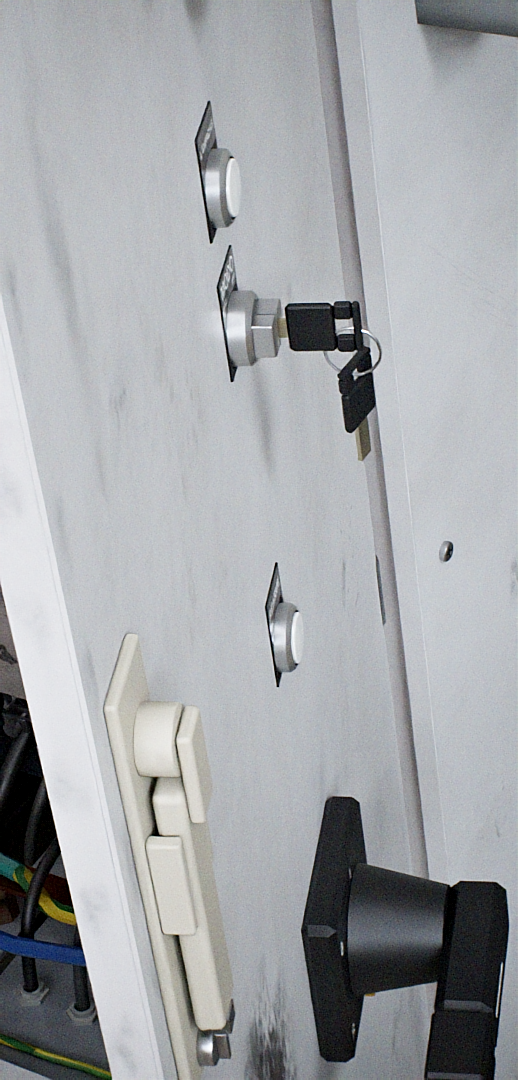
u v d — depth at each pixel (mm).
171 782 859
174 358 924
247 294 1013
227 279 1008
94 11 817
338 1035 1200
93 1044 2071
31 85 748
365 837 1350
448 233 1341
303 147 1176
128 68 859
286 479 1134
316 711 1207
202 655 968
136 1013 889
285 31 1133
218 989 907
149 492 887
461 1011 1152
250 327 1007
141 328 876
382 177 1264
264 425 1086
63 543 780
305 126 1181
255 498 1067
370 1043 1365
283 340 1128
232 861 1021
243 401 1043
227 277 1008
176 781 859
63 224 781
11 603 786
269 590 1094
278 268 1117
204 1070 971
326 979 1178
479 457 1438
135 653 846
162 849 857
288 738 1138
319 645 1215
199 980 903
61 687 803
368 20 1216
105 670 829
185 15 942
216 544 993
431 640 1437
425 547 1403
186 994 919
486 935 1182
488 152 1361
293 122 1152
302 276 1173
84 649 804
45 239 762
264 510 1086
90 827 838
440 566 1425
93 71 815
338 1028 1197
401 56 1253
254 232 1066
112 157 838
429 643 1435
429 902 1195
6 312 723
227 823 1012
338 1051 1206
